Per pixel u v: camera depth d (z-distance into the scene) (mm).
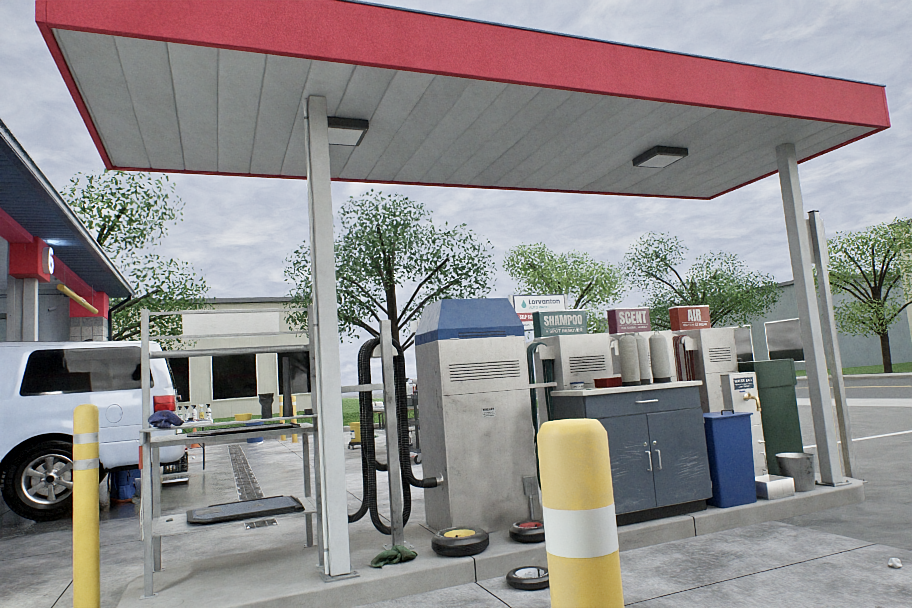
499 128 4098
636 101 3837
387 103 3614
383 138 4122
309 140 3442
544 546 3477
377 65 3148
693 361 4878
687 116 4131
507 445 3963
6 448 5929
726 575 3117
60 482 6128
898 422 8951
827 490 4331
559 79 3531
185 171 4425
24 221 7821
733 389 4439
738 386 4459
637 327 4906
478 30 3377
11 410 6005
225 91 3330
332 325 3309
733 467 4087
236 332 3397
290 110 3612
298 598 2972
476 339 3984
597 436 961
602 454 963
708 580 3065
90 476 3113
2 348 6159
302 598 2979
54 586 3798
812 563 3201
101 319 12907
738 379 4468
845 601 2684
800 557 3310
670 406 3956
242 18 2911
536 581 3099
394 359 3949
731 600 2789
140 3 2752
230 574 3357
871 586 2832
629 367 3926
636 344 3973
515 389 4037
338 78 3280
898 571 2996
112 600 3442
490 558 3350
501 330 4056
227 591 3068
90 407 3160
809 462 4361
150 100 3369
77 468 3098
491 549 3469
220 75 3161
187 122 3669
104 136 3777
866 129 4619
